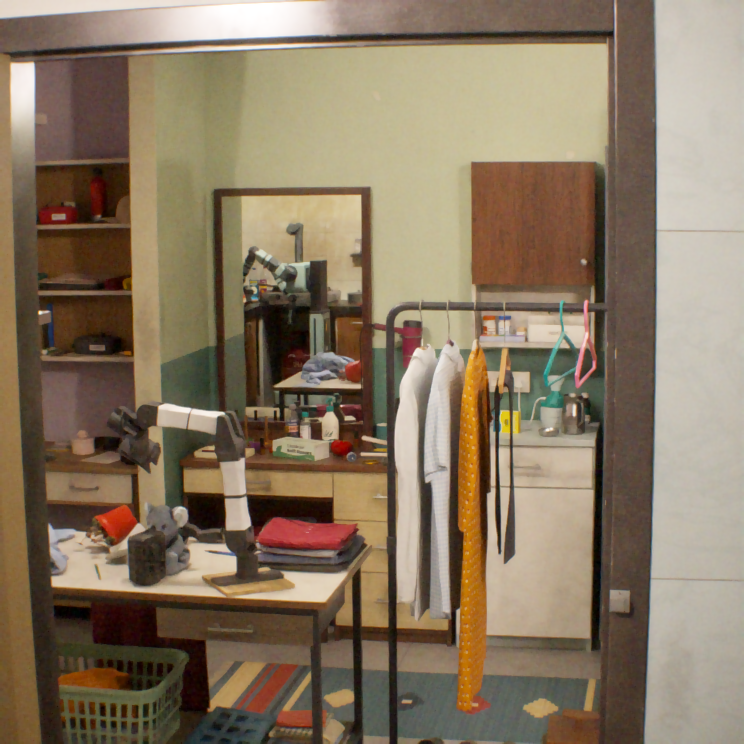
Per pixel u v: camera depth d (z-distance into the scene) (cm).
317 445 591.6
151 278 568.8
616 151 182.2
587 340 405.7
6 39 195.1
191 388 611.6
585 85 589.2
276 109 614.3
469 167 602.8
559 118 593.1
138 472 581.2
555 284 582.9
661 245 183.4
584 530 569.8
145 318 571.5
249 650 585.3
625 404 186.5
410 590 399.3
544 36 185.1
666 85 180.5
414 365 399.8
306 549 425.2
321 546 422.8
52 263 641.7
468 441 390.9
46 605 218.6
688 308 183.9
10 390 197.8
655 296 184.6
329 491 586.7
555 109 592.9
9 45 195.1
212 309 631.7
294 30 187.6
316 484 587.3
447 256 609.7
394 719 428.0
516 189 580.5
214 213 625.6
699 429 185.7
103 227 607.5
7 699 195.3
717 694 190.0
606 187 541.1
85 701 426.1
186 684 475.7
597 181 593.9
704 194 181.5
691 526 187.6
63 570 426.1
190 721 462.2
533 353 608.7
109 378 644.9
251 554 409.3
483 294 608.4
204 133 620.7
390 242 613.3
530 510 572.6
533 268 583.6
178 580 416.1
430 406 392.2
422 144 605.1
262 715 464.6
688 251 182.9
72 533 467.2
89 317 641.9
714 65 179.0
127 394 644.4
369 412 620.3
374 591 589.1
